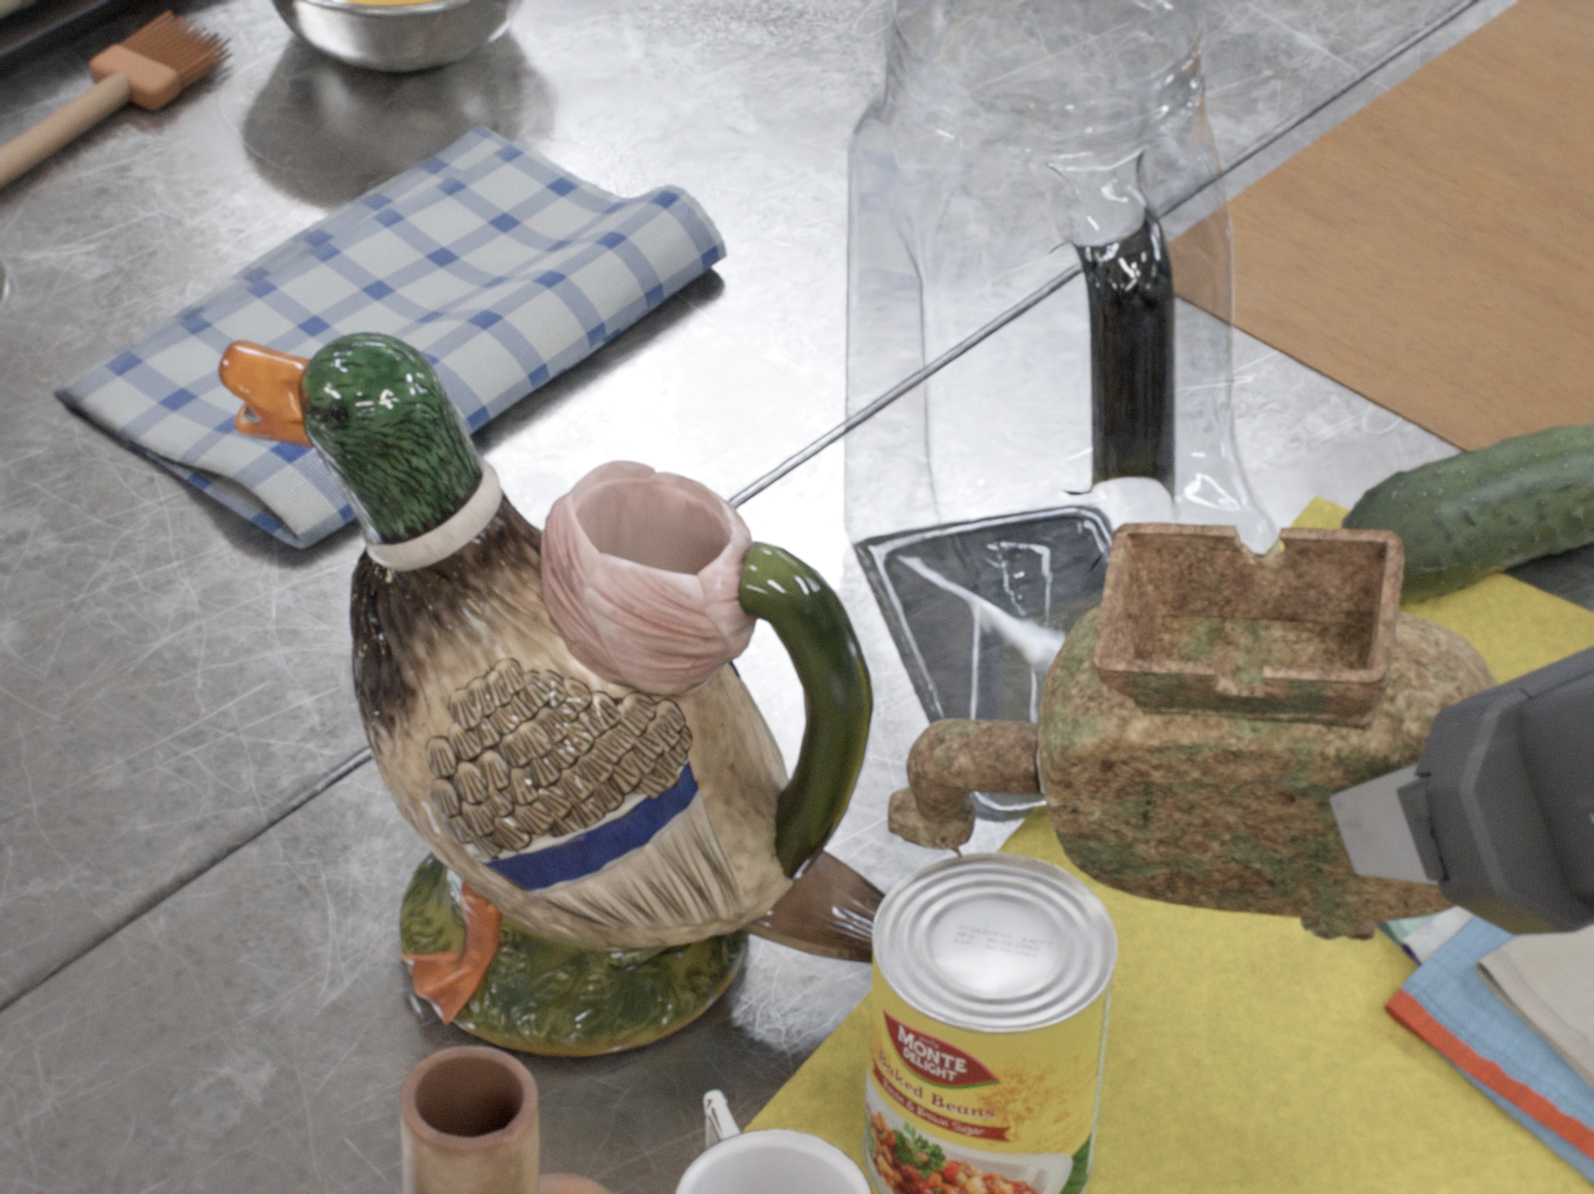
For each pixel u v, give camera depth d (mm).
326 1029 1288
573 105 1697
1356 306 1596
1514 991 1283
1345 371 1563
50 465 1505
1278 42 1745
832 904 1273
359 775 1379
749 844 1242
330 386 1164
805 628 1186
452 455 1181
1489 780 840
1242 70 1727
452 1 1651
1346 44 1745
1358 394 1554
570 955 1260
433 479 1178
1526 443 1456
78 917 1324
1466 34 1753
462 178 1641
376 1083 1271
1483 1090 1271
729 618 1182
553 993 1269
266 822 1364
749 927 1265
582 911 1230
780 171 1662
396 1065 1277
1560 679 851
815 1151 1174
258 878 1340
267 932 1321
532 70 1717
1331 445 1529
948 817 1013
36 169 1653
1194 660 931
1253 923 1329
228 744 1390
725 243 1598
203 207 1635
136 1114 1259
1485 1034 1281
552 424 1530
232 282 1590
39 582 1454
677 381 1552
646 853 1219
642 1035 1276
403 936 1305
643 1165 1247
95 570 1459
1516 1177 1247
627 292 1564
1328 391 1555
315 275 1588
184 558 1465
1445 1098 1271
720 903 1238
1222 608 934
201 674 1417
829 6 1760
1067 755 941
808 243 1624
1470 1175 1247
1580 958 1293
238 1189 1236
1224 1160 1250
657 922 1235
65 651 1425
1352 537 907
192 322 1564
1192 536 918
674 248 1580
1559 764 832
